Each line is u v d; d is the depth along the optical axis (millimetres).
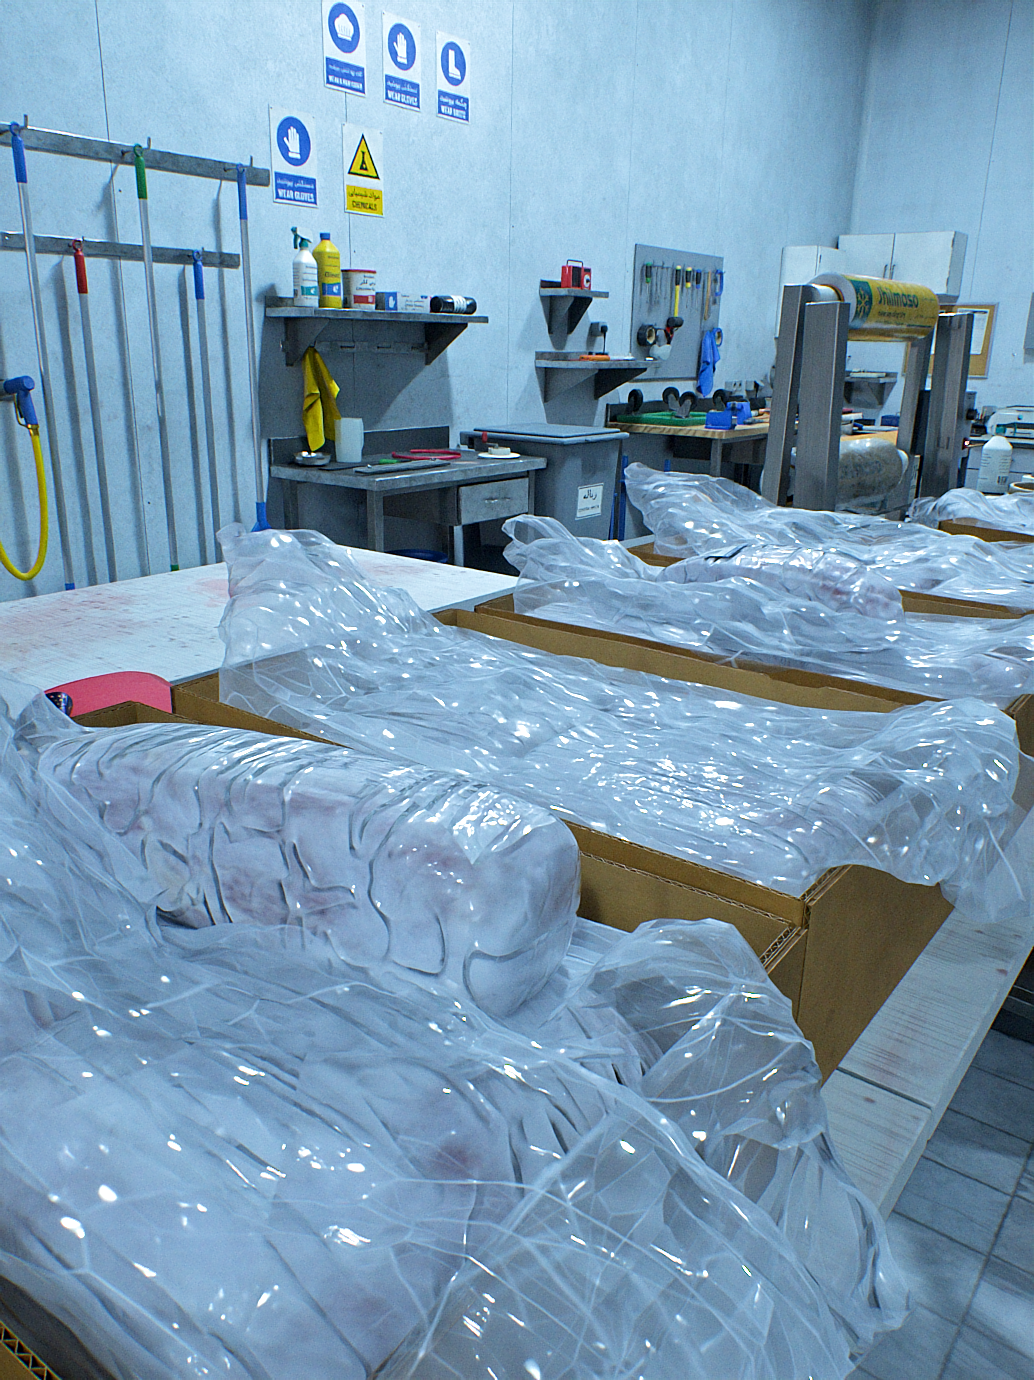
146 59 3191
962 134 7117
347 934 499
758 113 6242
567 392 5280
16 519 3162
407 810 497
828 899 596
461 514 4008
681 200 5762
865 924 671
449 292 4452
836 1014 662
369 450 4239
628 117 5214
